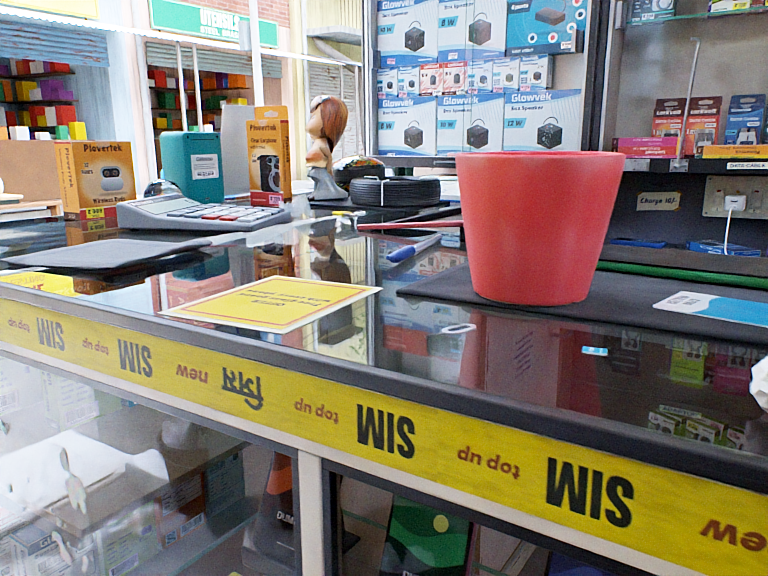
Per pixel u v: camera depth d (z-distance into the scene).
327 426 0.338
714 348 0.338
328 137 1.090
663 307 0.403
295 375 0.344
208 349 0.382
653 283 0.471
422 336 0.361
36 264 0.556
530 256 0.394
